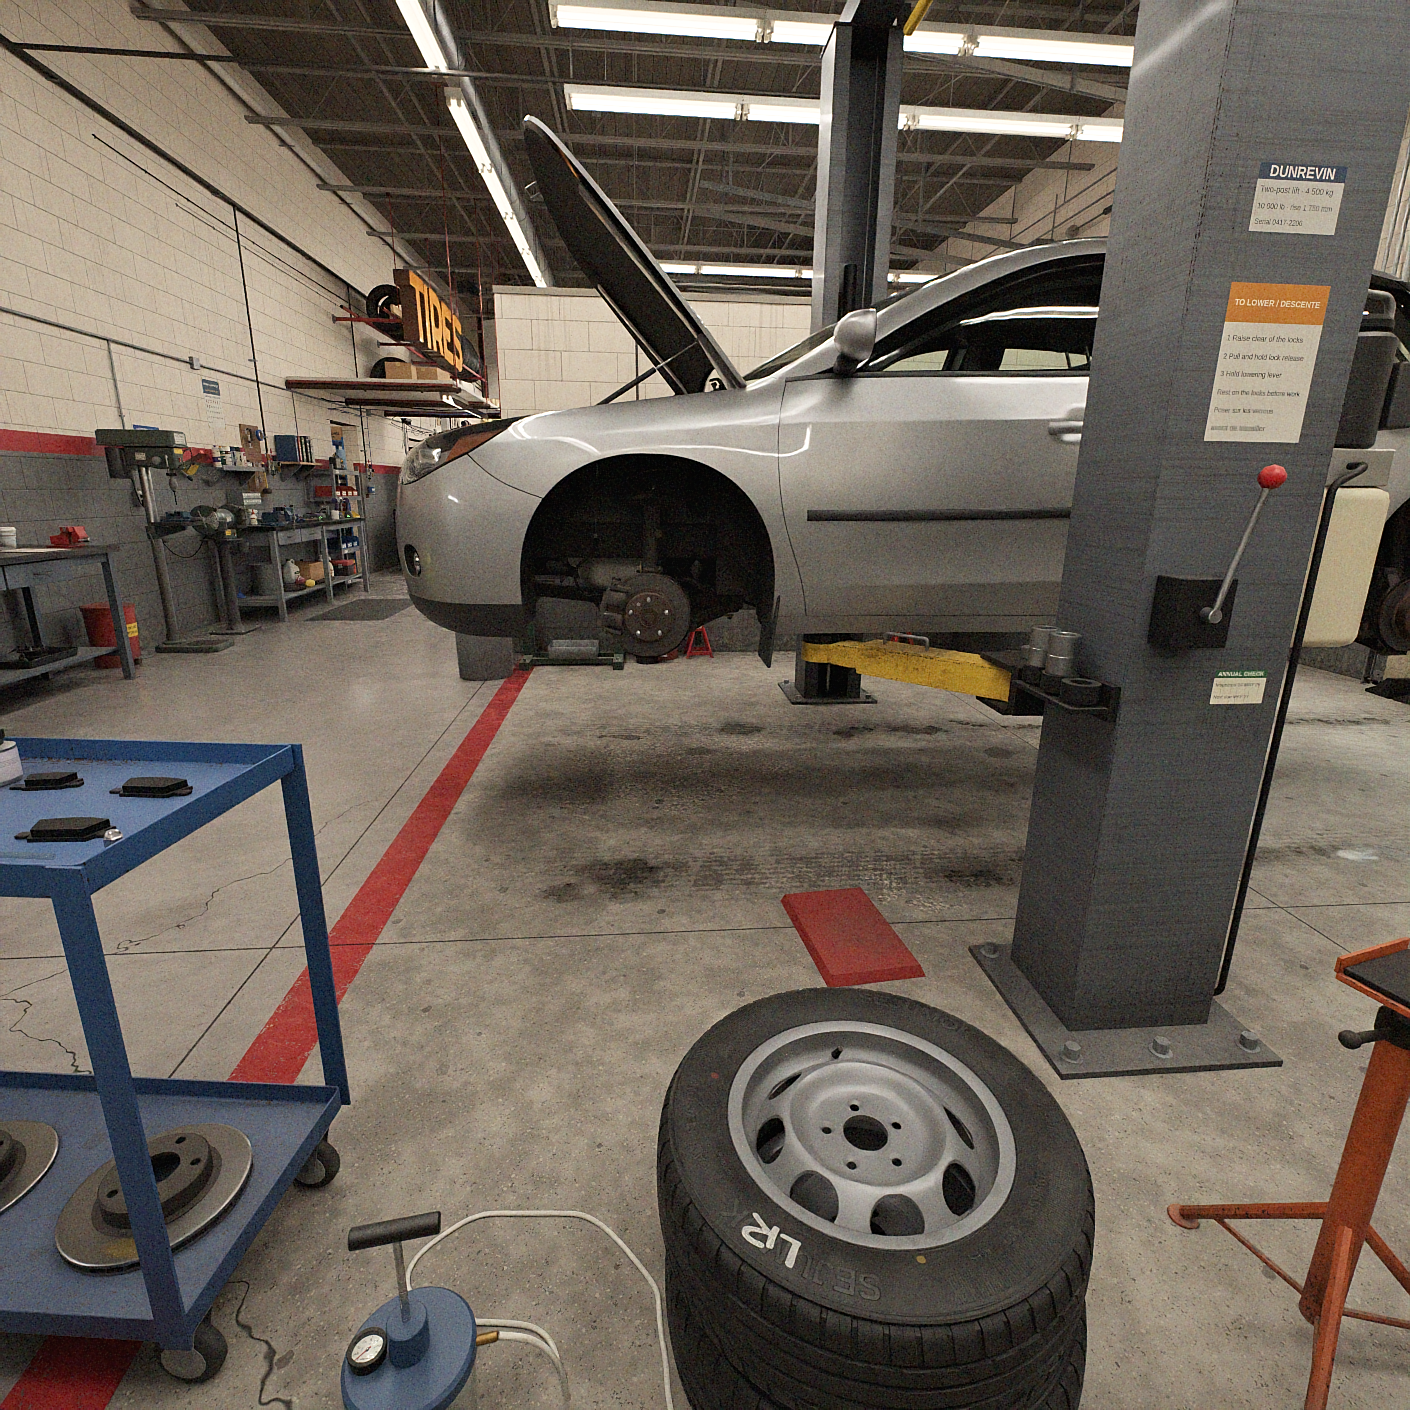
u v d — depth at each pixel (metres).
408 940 2.195
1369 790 3.429
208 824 2.922
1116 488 1.624
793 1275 0.886
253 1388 1.102
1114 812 1.682
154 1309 1.009
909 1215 1.215
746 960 2.123
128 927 2.238
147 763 1.259
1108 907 1.748
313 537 7.823
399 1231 0.883
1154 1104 1.640
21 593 4.909
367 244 11.336
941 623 2.415
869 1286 0.872
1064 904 1.843
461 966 2.079
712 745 3.911
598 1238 1.330
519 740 3.947
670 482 2.600
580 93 5.121
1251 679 1.626
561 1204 1.392
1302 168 1.365
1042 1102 1.140
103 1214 1.168
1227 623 1.506
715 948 2.177
